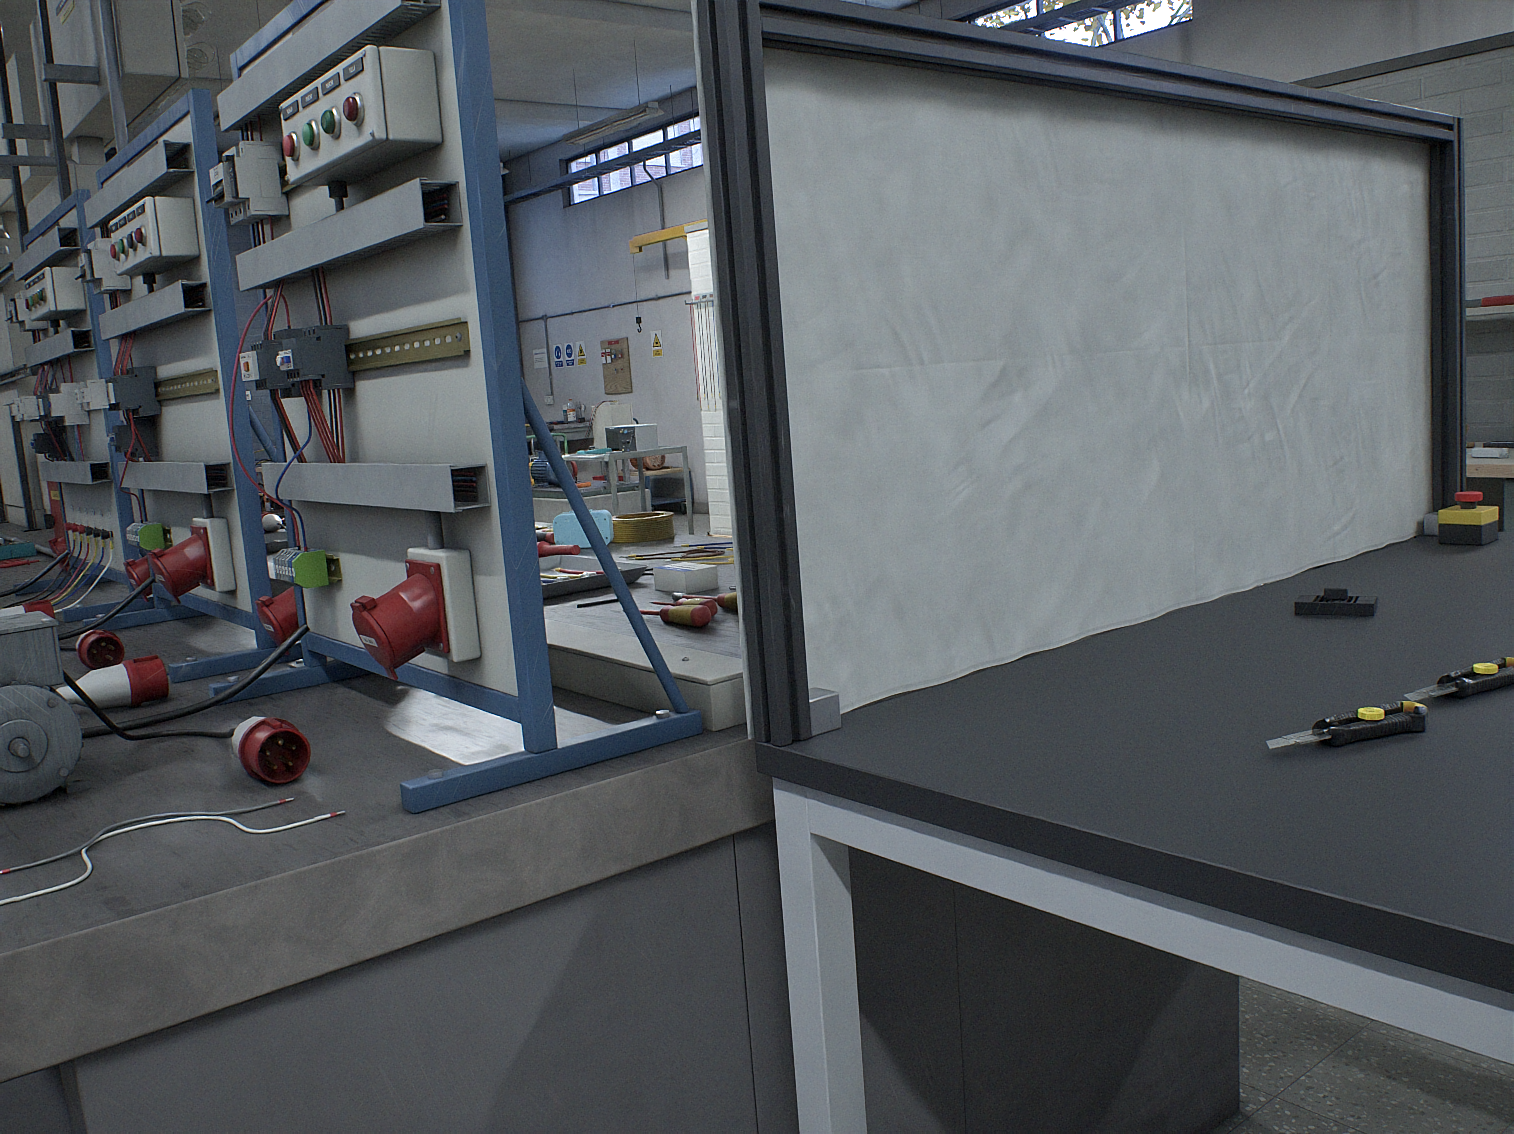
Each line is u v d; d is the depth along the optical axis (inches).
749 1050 53.48
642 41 375.34
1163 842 34.73
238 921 39.12
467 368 47.39
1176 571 65.65
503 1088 46.23
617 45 377.58
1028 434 57.22
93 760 54.78
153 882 39.54
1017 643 57.53
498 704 49.18
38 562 142.92
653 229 471.70
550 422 541.54
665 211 464.17
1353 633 57.35
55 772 49.02
